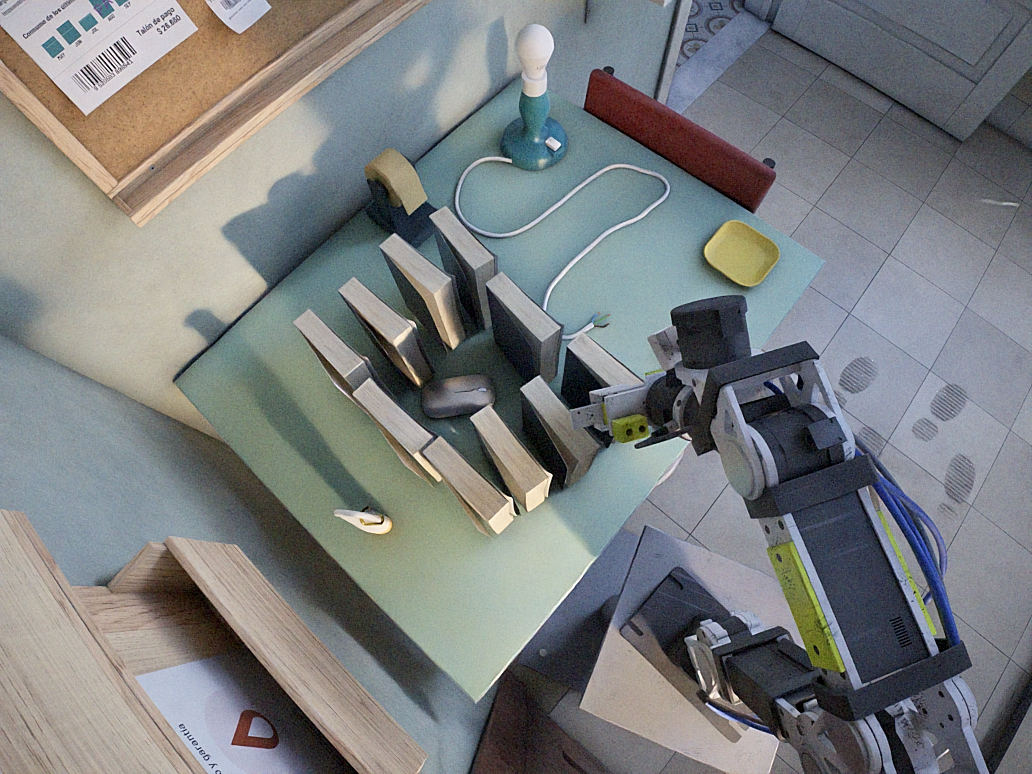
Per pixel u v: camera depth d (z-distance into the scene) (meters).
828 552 0.336
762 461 0.354
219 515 0.718
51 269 0.594
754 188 0.889
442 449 0.617
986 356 1.586
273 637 0.398
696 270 0.883
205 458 0.887
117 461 0.588
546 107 0.889
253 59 0.622
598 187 0.949
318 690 0.382
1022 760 1.071
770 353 0.381
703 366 0.434
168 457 0.741
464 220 0.929
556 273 0.892
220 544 0.467
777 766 1.245
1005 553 1.383
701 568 0.760
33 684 0.189
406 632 0.713
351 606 0.849
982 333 1.613
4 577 0.222
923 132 1.905
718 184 0.933
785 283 0.867
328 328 0.676
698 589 0.741
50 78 0.465
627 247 0.903
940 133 1.902
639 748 1.279
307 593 0.739
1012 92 1.779
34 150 0.501
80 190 0.566
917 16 1.689
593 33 1.172
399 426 0.627
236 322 0.904
